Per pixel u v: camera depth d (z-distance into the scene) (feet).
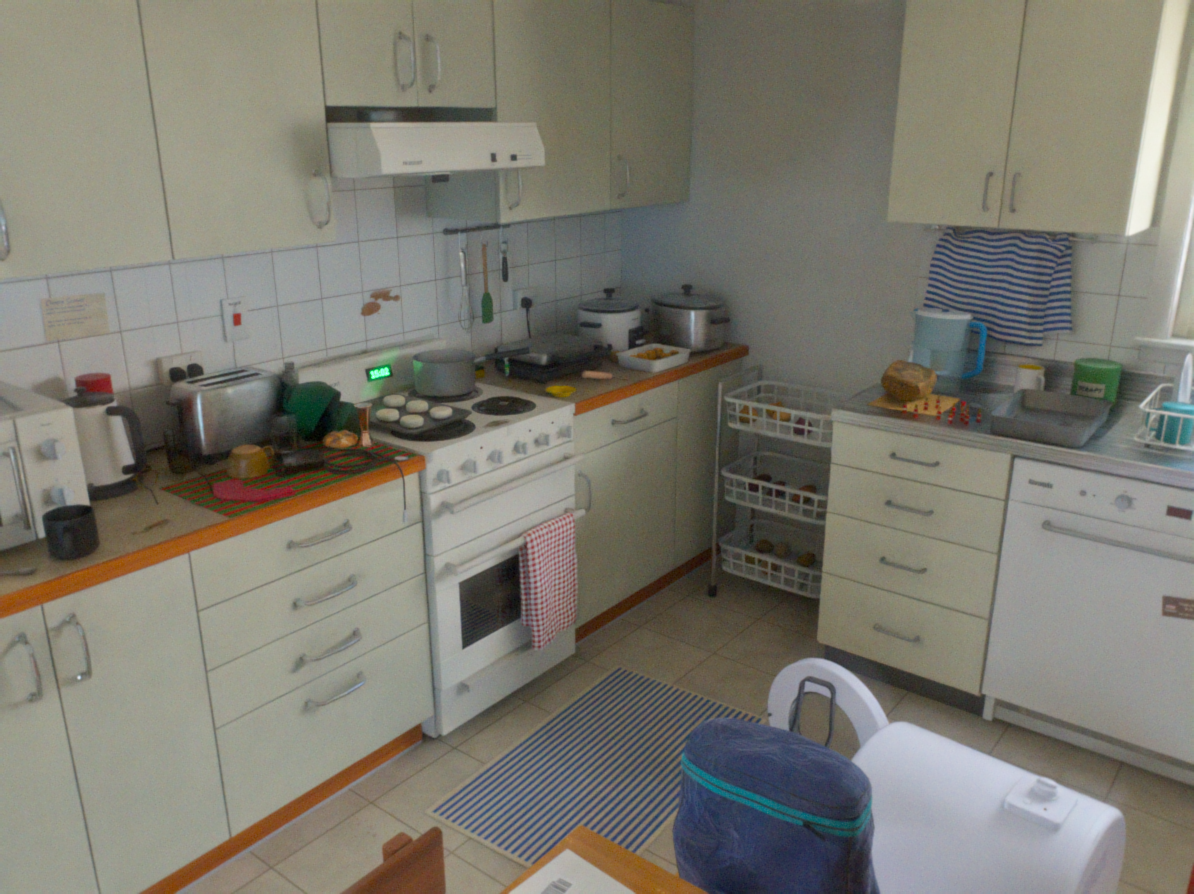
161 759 6.969
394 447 8.505
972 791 6.070
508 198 9.813
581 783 8.784
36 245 6.469
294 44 7.647
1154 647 8.354
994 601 9.231
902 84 9.335
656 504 11.486
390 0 8.262
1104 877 6.092
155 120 6.922
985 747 9.305
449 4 8.759
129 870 6.942
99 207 6.736
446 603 8.858
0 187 6.237
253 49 7.390
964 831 5.872
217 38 7.156
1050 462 8.545
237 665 7.320
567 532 9.691
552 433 9.596
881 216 10.881
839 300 11.437
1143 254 9.374
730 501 11.746
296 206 7.940
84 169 6.612
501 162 8.780
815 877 4.392
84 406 7.188
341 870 7.803
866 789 4.404
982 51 8.832
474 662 9.325
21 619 6.013
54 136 6.427
